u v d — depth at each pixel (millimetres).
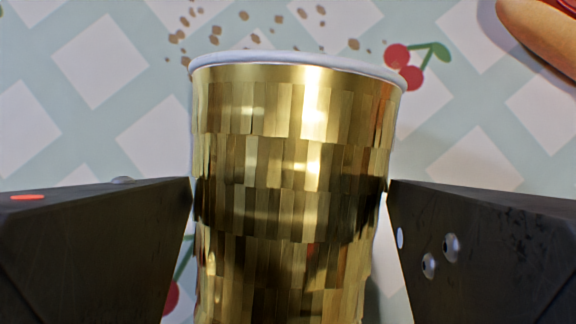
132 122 187
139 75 189
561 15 163
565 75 193
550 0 166
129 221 87
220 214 124
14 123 186
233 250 123
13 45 189
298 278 120
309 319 123
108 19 191
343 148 119
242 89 117
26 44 189
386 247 184
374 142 125
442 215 91
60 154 185
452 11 195
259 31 192
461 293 80
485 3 196
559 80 193
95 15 191
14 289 51
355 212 125
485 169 188
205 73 126
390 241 184
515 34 179
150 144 186
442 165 188
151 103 188
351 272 129
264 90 115
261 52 113
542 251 54
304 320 123
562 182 188
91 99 187
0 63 188
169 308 180
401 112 190
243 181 119
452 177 188
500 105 191
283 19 193
